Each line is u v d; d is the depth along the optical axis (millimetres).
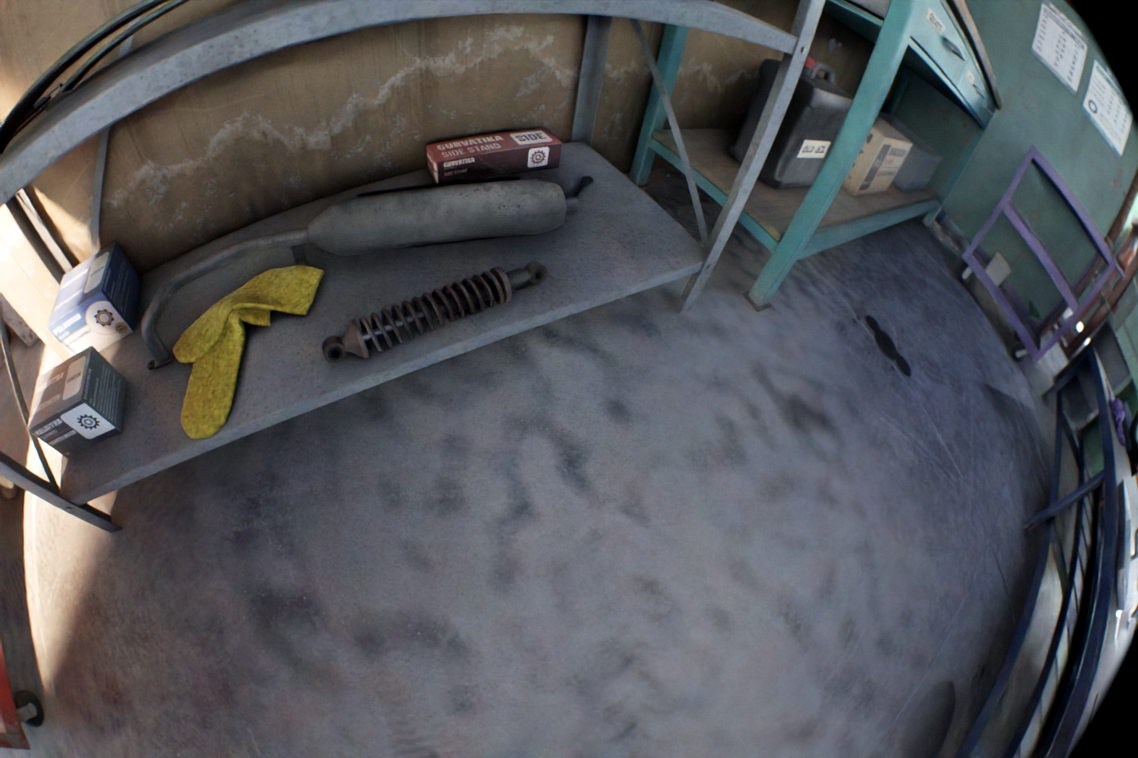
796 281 889
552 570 535
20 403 336
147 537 496
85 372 387
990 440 652
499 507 581
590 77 756
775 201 763
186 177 563
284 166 662
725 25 294
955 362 800
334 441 620
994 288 880
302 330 559
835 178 524
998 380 783
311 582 503
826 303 858
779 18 732
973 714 261
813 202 589
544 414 664
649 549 552
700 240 934
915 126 1182
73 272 484
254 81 502
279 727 380
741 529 566
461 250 656
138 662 379
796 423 670
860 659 425
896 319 862
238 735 358
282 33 184
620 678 453
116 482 415
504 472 609
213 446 474
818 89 562
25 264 426
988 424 682
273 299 574
